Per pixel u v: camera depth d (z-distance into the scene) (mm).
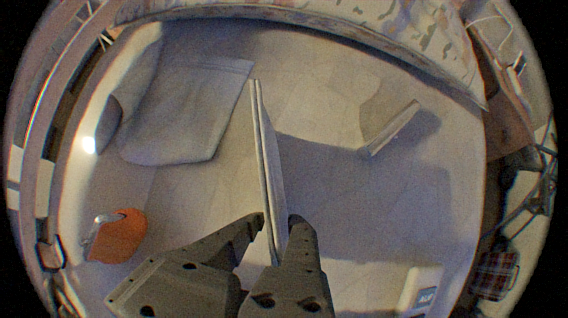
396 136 176
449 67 141
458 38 122
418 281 135
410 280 142
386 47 177
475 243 152
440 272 134
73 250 157
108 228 116
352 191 183
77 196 183
